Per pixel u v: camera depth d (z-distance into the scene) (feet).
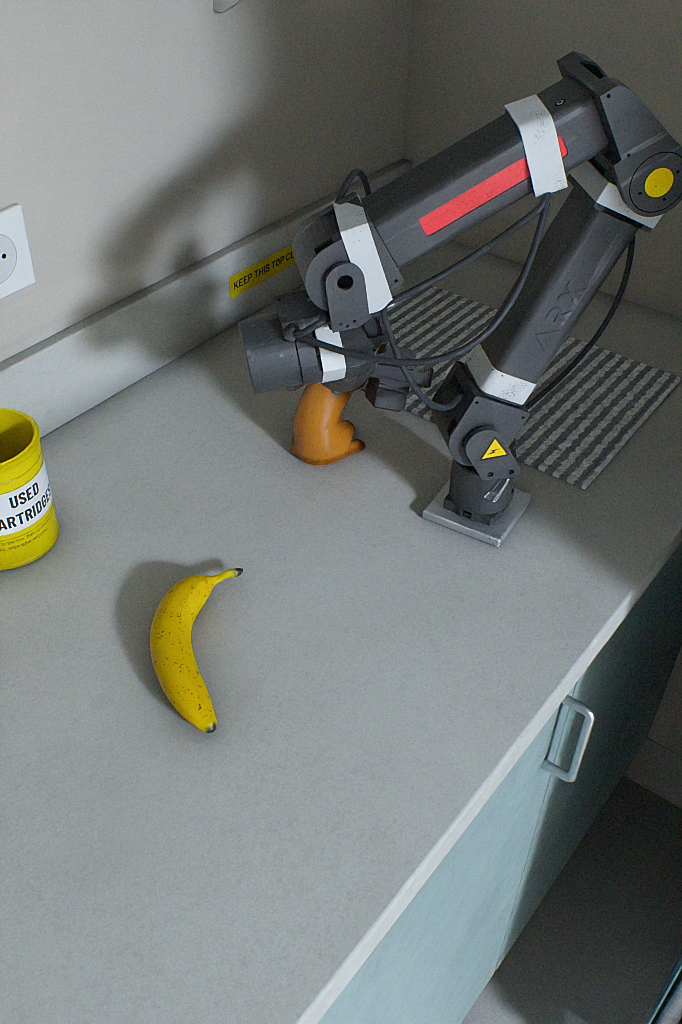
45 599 2.914
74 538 3.119
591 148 2.426
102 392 3.666
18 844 2.307
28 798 2.402
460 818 2.397
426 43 4.359
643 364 3.960
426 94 4.493
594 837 5.643
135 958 2.109
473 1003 4.561
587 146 2.420
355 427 3.606
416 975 3.189
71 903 2.200
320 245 2.474
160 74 3.331
